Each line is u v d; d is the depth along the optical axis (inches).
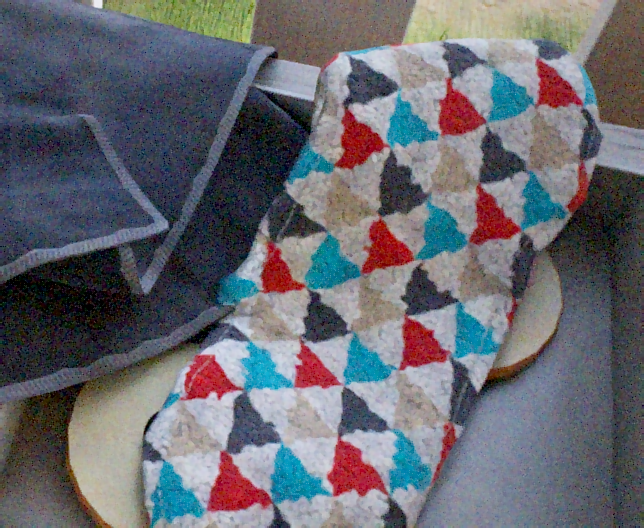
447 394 11.43
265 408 11.25
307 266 12.16
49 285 11.59
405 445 11.09
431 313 11.95
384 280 12.11
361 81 12.16
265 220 12.34
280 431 11.07
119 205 11.83
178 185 12.74
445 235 12.03
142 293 11.65
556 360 12.32
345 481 10.74
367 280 12.13
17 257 10.88
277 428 11.10
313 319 12.10
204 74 13.38
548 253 13.02
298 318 12.09
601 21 18.03
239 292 12.16
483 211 12.07
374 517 10.67
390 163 11.99
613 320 12.61
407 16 18.75
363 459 10.92
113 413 11.55
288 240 12.16
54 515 11.07
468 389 11.54
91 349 11.51
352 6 18.89
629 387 11.60
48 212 11.59
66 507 11.13
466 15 31.85
